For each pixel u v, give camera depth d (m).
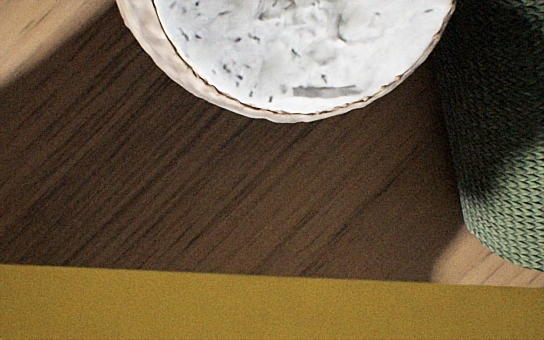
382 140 0.364
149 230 0.361
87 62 0.340
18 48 0.335
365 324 0.052
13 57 0.336
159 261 0.365
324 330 0.051
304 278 0.056
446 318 0.053
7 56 0.336
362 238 0.374
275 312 0.052
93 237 0.359
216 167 0.358
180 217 0.361
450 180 0.372
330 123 0.359
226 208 0.363
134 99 0.346
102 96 0.344
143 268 0.365
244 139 0.356
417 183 0.371
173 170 0.356
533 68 0.321
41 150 0.347
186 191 0.359
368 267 0.378
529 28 0.317
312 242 0.372
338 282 0.056
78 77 0.341
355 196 0.369
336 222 0.371
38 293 0.053
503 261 0.386
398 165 0.368
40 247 0.357
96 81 0.342
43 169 0.349
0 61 0.336
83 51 0.339
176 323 0.051
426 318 0.052
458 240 0.380
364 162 0.365
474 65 0.329
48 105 0.342
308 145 0.360
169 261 0.366
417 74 0.358
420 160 0.368
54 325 0.050
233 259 0.369
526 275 0.389
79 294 0.053
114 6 0.336
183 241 0.364
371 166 0.366
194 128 0.352
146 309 0.052
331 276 0.377
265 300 0.054
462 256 0.382
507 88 0.326
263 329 0.051
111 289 0.054
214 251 0.367
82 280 0.055
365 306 0.053
